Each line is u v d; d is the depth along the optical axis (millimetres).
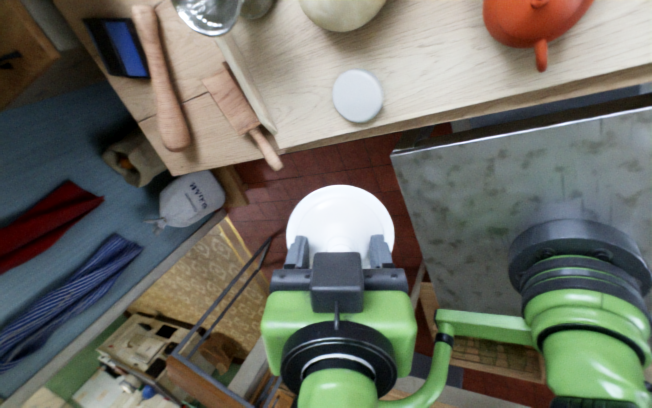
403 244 1713
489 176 496
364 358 168
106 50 654
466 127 990
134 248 1733
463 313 527
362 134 512
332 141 546
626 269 443
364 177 1559
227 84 564
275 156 592
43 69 819
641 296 418
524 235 515
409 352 185
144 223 1810
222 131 651
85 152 1583
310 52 446
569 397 366
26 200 1387
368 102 438
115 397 4656
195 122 671
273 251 2331
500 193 505
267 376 2491
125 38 595
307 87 482
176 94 645
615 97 712
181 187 1687
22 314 1310
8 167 1347
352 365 166
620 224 454
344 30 373
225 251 2667
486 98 383
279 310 190
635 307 385
